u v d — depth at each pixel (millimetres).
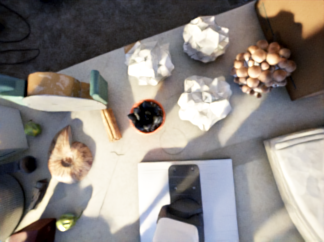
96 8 1396
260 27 427
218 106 344
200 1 1277
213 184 378
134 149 429
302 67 337
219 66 428
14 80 338
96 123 453
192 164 382
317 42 307
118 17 1352
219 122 409
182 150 412
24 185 458
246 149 392
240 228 370
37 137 473
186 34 391
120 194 418
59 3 1455
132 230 402
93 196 427
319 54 307
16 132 453
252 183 380
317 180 334
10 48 1458
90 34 1368
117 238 404
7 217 412
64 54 1377
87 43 1359
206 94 344
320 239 326
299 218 336
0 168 403
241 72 336
